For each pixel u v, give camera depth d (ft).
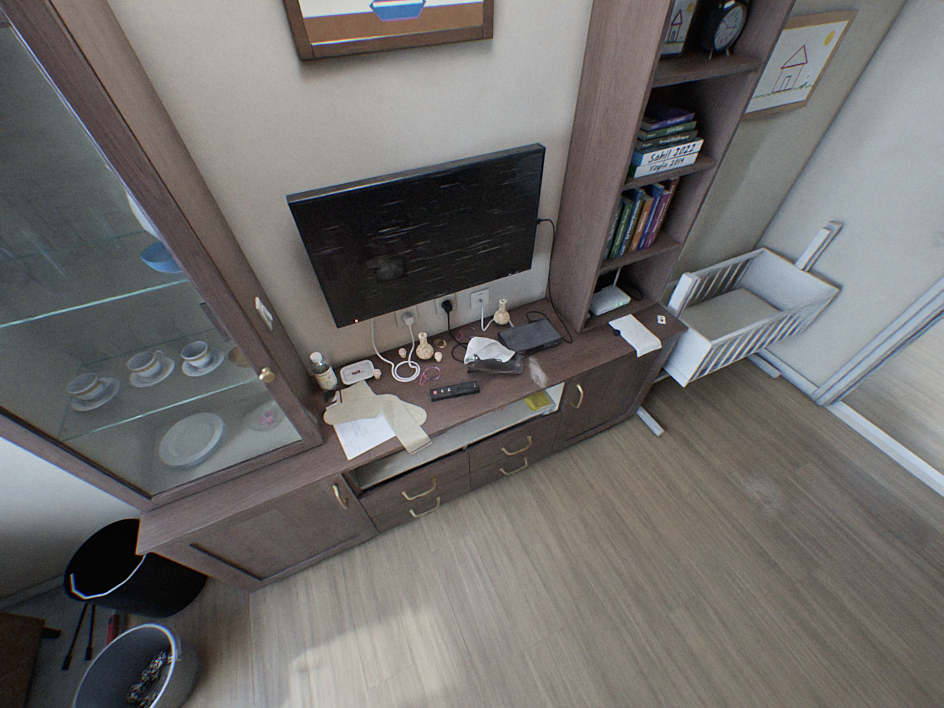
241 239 3.320
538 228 4.672
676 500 6.004
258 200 3.169
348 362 4.851
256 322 2.960
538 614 5.048
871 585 5.172
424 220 3.574
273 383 3.219
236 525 3.893
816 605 5.036
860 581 5.206
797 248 6.658
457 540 5.690
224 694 4.590
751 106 4.700
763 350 7.778
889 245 5.566
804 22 4.170
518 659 4.740
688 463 6.413
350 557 5.571
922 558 5.373
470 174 3.454
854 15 4.397
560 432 5.846
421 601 5.180
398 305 4.144
